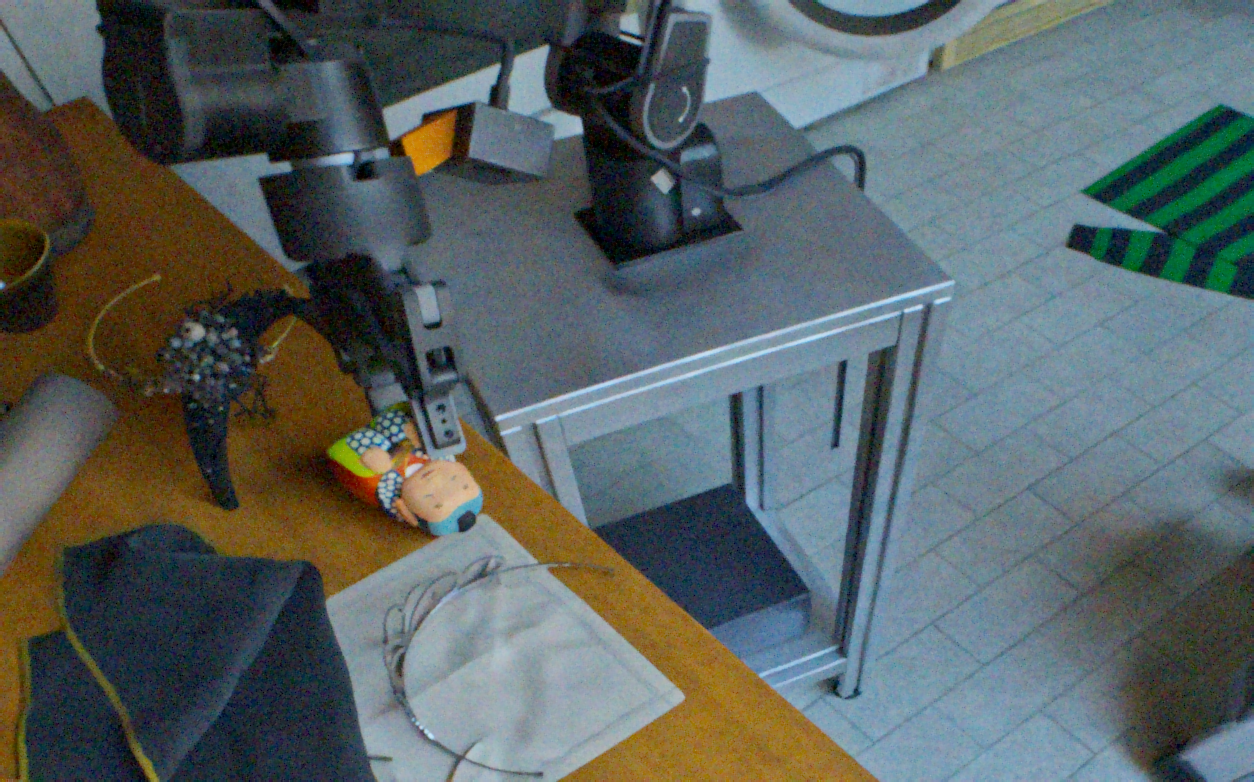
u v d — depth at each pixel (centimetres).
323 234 48.9
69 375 67.8
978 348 171.8
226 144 44.0
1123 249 183.2
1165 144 199.0
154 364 68.1
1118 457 160.9
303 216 48.5
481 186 78.2
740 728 55.4
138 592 57.3
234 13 40.7
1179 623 146.8
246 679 56.2
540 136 52.5
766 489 133.9
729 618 117.7
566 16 60.8
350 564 60.3
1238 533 154.3
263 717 54.8
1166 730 139.0
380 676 56.8
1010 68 212.3
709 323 70.8
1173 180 193.4
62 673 56.6
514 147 52.0
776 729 55.4
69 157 70.4
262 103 43.7
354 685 56.5
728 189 71.3
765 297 72.1
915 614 147.2
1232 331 174.7
